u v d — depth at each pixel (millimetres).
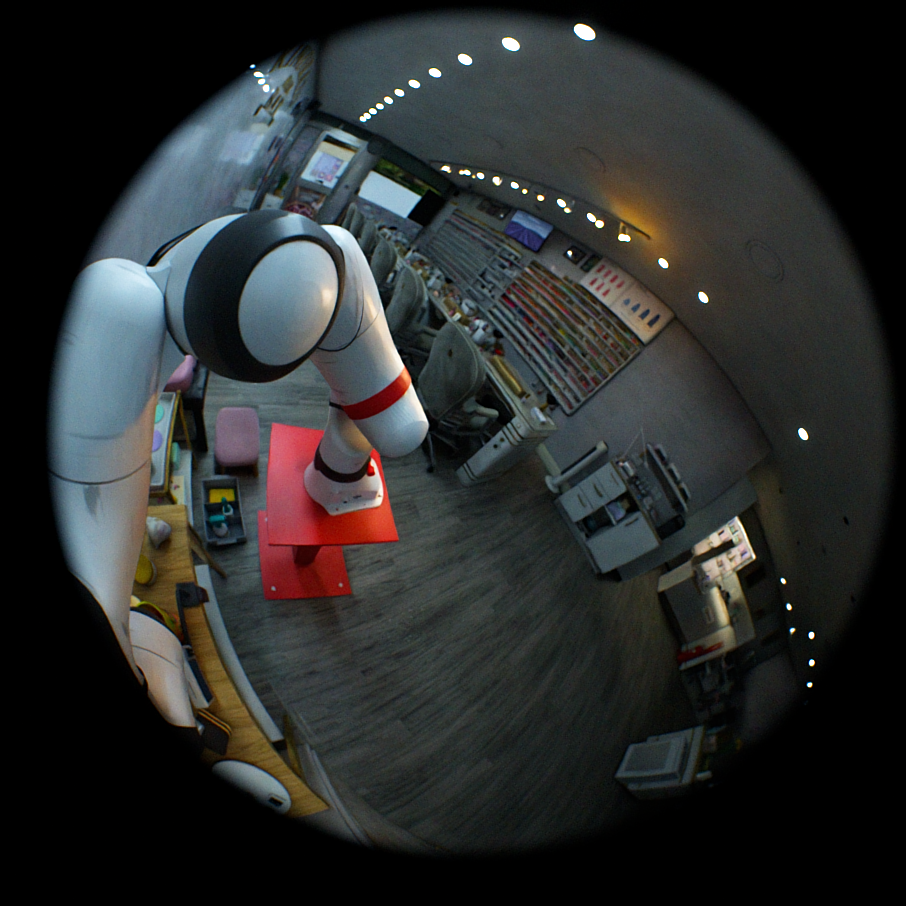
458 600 1405
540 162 1357
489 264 3759
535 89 460
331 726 493
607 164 853
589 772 619
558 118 653
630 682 1567
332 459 474
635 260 1912
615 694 1378
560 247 2979
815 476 734
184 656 99
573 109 512
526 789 473
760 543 2977
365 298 219
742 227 446
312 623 826
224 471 899
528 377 3451
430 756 568
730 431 1835
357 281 198
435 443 2235
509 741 785
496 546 1909
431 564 1474
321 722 484
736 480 1772
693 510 2100
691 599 2794
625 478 2324
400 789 332
